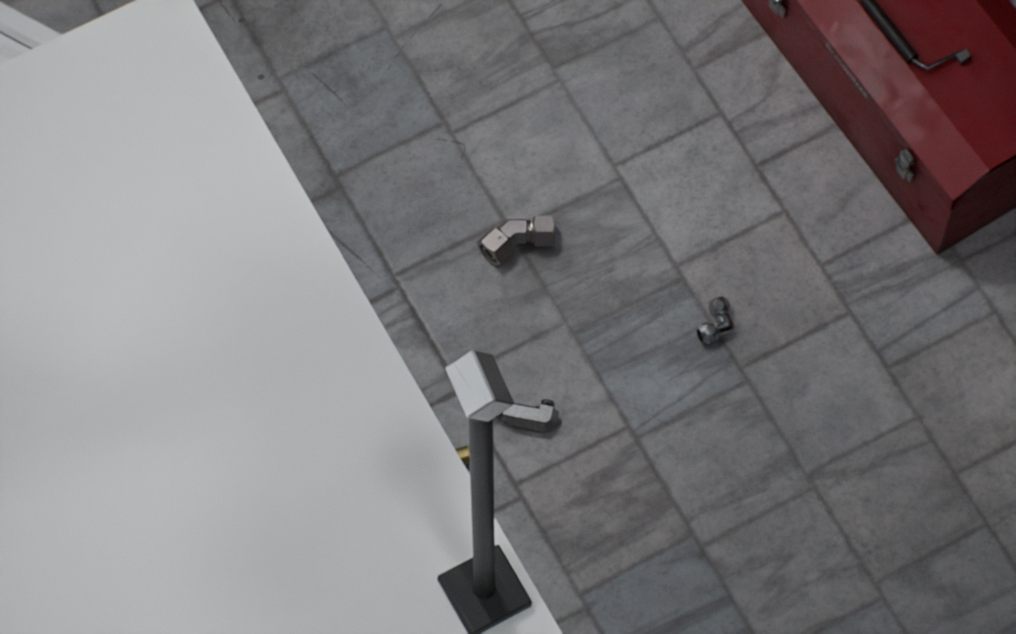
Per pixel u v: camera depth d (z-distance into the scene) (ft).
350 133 11.589
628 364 11.205
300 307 8.463
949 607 10.828
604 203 11.470
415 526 8.203
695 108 11.631
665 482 11.019
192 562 8.163
